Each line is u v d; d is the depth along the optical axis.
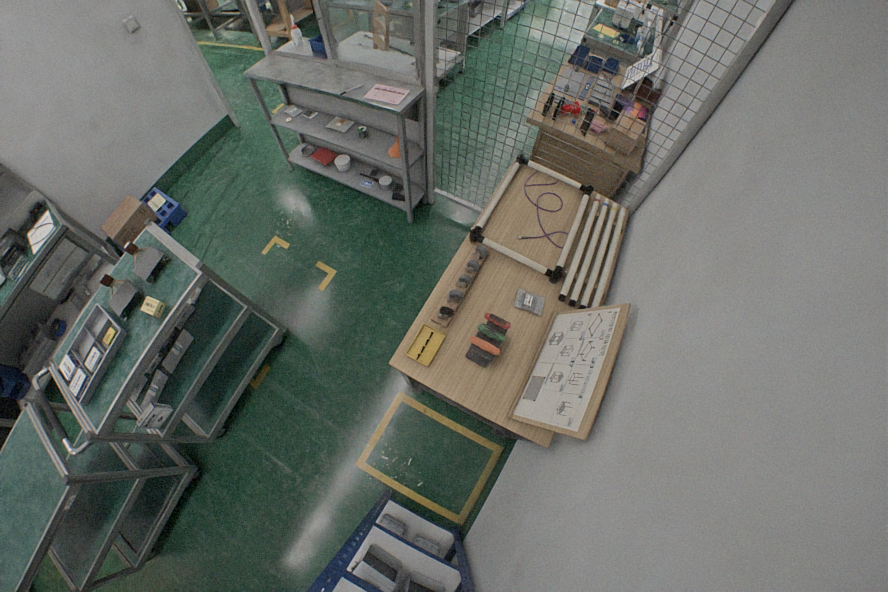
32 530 0.565
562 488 0.771
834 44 0.305
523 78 2.997
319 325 1.870
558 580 0.515
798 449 0.231
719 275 0.548
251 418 1.627
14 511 0.576
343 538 1.390
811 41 0.368
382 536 0.972
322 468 1.540
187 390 1.159
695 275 0.648
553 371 0.978
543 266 1.197
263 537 1.357
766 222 0.441
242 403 1.658
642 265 1.026
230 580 1.230
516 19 3.738
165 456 1.321
